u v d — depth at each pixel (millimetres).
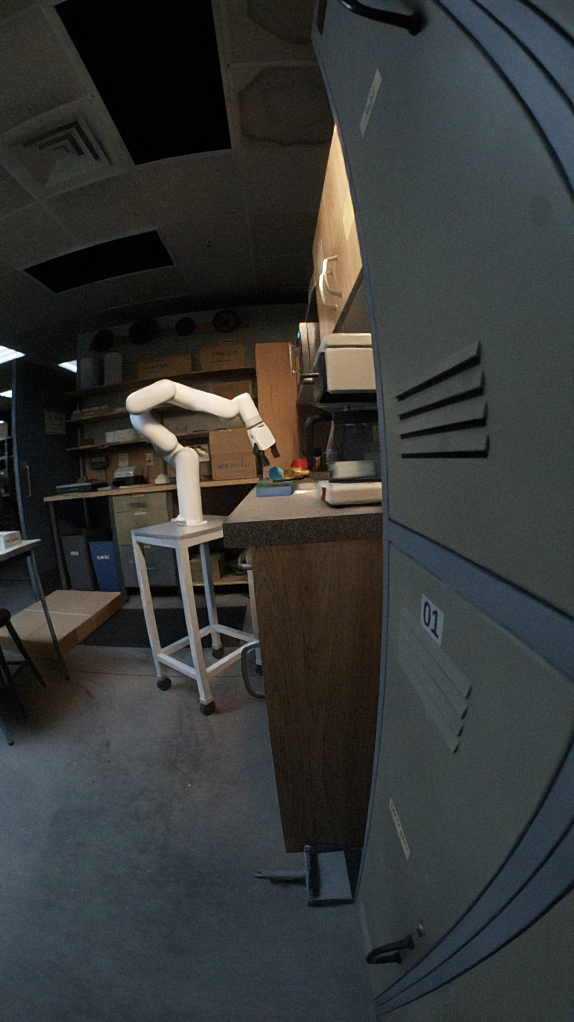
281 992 270
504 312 124
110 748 1081
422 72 93
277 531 553
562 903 55
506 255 110
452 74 74
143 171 1288
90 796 830
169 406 2842
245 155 1296
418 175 156
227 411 1318
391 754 333
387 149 182
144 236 1942
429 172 143
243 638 1647
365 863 421
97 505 3219
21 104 523
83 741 1096
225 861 654
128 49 451
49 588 2654
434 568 237
